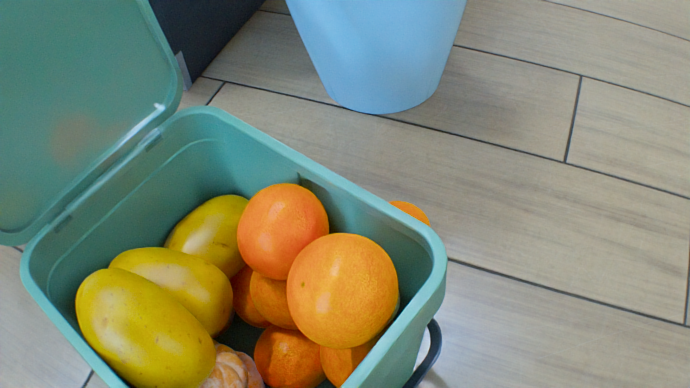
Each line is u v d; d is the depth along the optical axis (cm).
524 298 52.5
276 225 37.1
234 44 79.8
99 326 30.8
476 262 55.3
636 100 68.3
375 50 58.1
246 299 47.5
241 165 46.1
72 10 34.6
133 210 43.7
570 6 82.0
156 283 37.3
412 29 56.1
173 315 32.6
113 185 40.7
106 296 31.4
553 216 58.1
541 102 68.7
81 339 31.7
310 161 39.4
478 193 60.6
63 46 35.0
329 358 41.6
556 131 65.6
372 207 36.9
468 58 74.6
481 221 58.3
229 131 43.2
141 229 45.4
